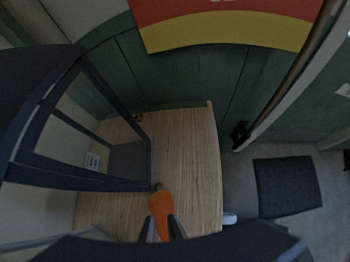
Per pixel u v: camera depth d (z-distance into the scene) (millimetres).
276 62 193
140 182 157
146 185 178
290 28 75
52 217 159
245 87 317
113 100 112
